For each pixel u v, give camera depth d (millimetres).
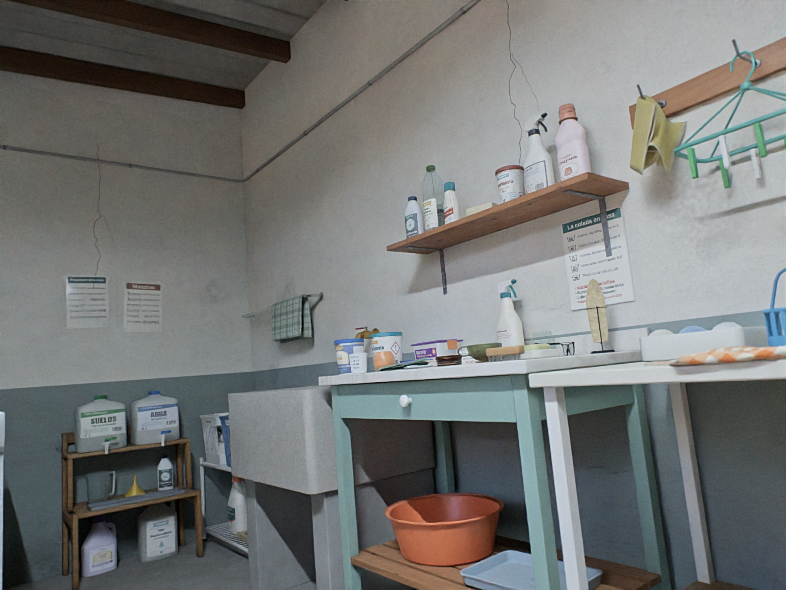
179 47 3326
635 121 1475
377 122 2617
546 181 1687
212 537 3323
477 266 2099
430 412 1517
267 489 2416
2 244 2938
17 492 2810
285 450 2039
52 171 3134
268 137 3536
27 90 3123
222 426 3089
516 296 1837
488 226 1934
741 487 1384
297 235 3211
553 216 1835
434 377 1460
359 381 1729
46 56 3126
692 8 1498
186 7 2917
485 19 2090
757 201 1368
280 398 2078
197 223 3589
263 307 3548
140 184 3412
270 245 3485
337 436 1877
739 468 1388
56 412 2964
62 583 2722
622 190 1636
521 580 1496
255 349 3631
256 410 2240
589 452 1716
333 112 2897
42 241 3050
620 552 1630
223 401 3508
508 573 1553
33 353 2944
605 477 1672
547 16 1869
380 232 2583
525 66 1938
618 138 1660
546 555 1215
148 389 3255
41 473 2883
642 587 1410
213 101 3706
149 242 3390
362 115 2716
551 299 1836
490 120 2061
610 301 1663
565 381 1094
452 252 2206
